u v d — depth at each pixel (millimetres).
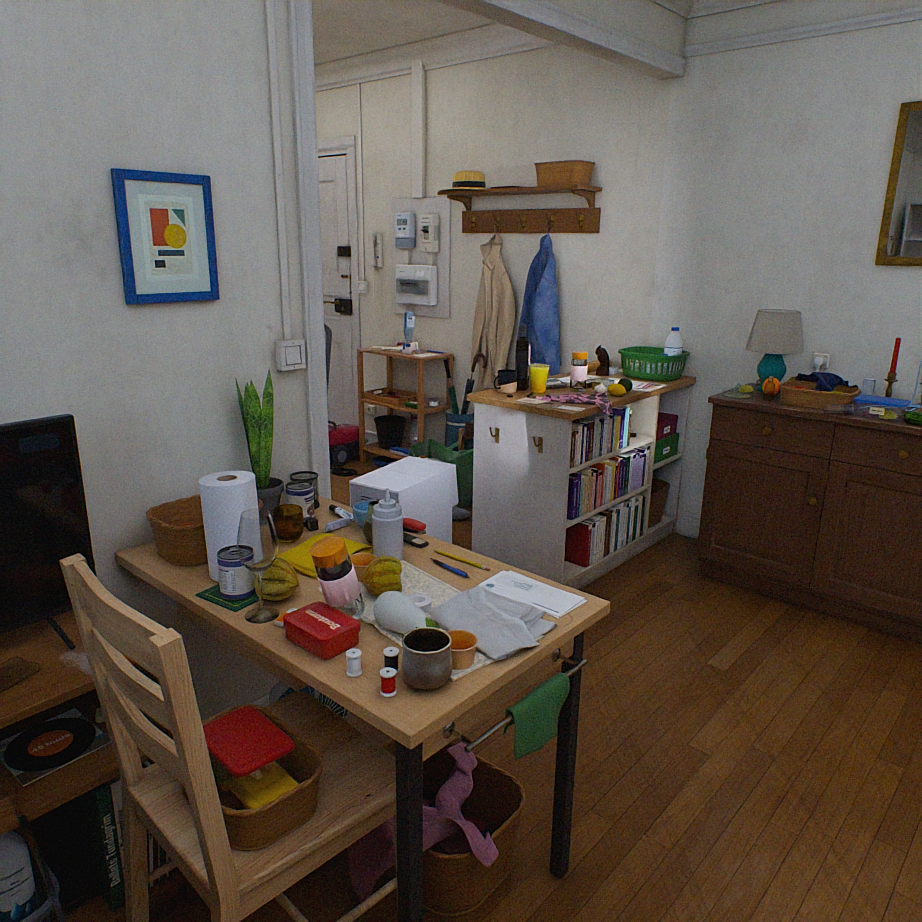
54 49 1529
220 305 1924
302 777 1452
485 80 4190
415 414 5015
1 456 1441
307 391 2179
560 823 1757
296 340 2087
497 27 3945
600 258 3935
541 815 1997
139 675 1190
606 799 2058
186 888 1726
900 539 2814
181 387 1887
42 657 1521
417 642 1328
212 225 1844
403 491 3050
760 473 3124
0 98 1475
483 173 4331
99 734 1621
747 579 3300
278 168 1959
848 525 2931
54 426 1504
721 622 3028
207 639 2097
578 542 3308
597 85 3747
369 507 1877
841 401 2916
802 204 3226
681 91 3474
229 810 1264
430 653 1247
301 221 2038
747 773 2164
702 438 3757
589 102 3795
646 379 3619
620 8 2990
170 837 1330
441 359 4862
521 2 2534
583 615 1551
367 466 5070
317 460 2256
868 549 2898
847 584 2978
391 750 1990
